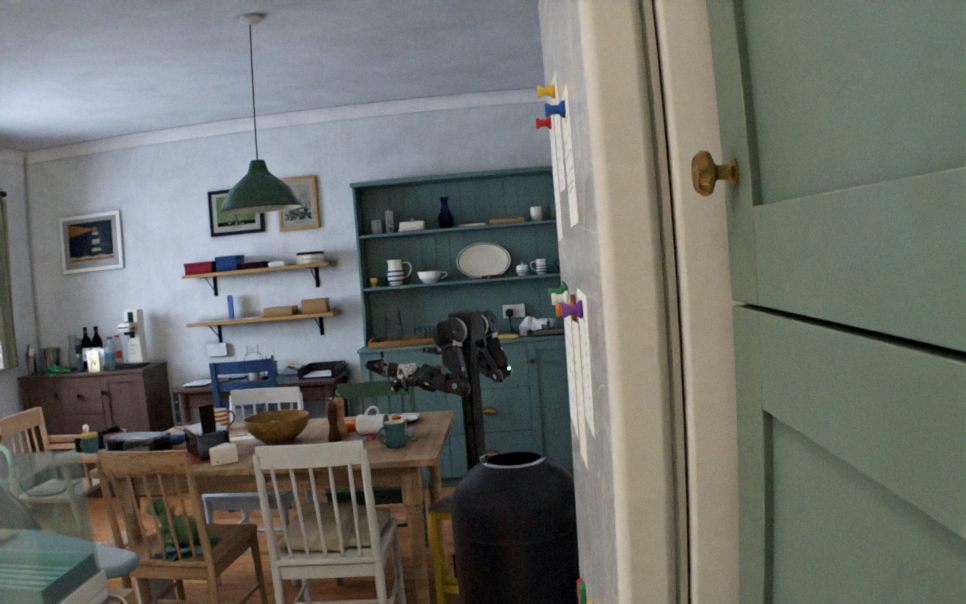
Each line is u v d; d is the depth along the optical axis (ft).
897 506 1.149
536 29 12.351
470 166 17.380
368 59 13.383
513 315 17.376
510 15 11.488
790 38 1.454
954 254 0.900
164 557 8.896
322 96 15.981
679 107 2.031
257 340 17.869
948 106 0.910
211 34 10.855
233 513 15.564
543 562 6.813
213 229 17.631
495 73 15.314
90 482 10.958
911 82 1.001
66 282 17.936
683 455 2.146
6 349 15.941
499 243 17.378
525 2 10.896
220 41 11.264
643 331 2.083
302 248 17.660
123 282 17.880
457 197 17.329
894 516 1.160
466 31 12.184
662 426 2.104
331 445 8.499
